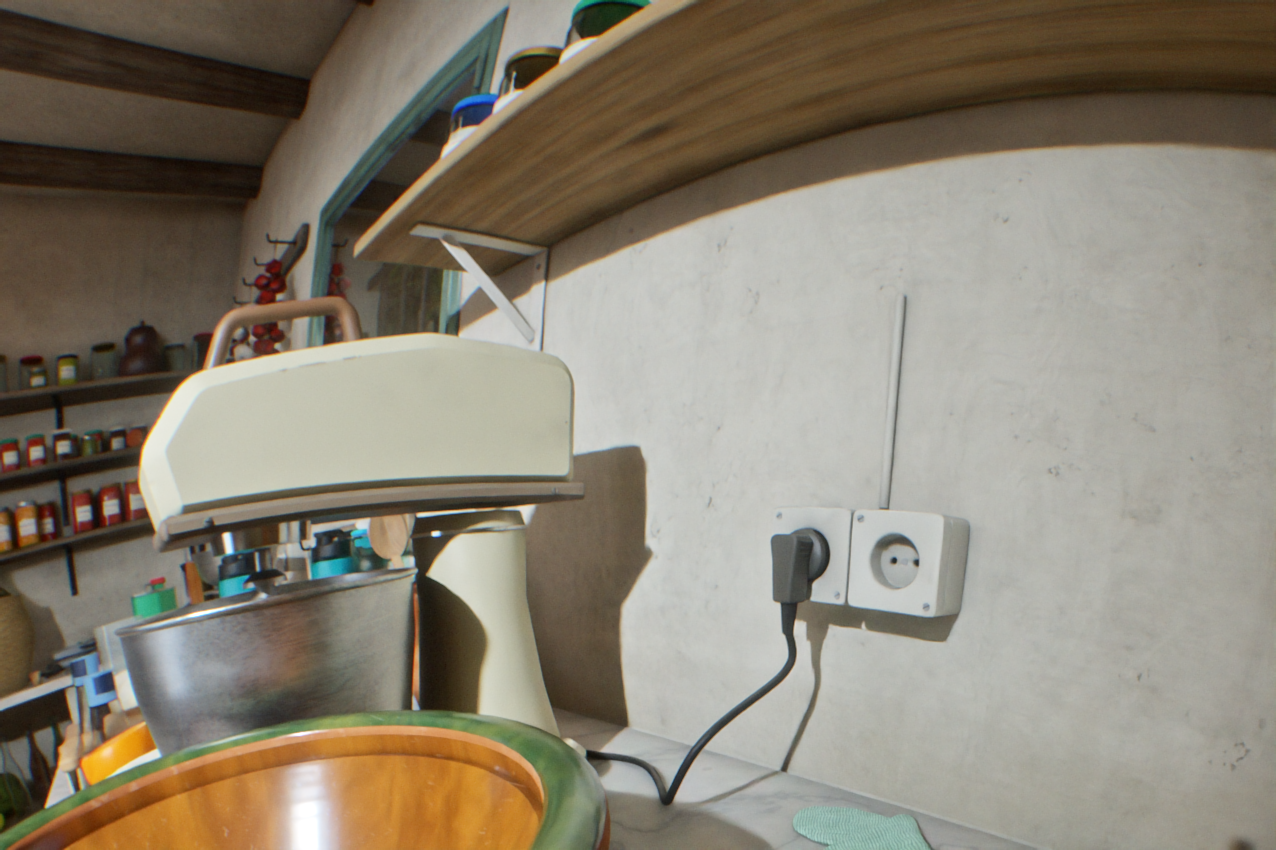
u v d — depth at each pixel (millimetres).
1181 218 278
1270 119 211
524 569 468
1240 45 165
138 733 434
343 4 442
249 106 568
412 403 313
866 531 433
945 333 389
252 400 223
